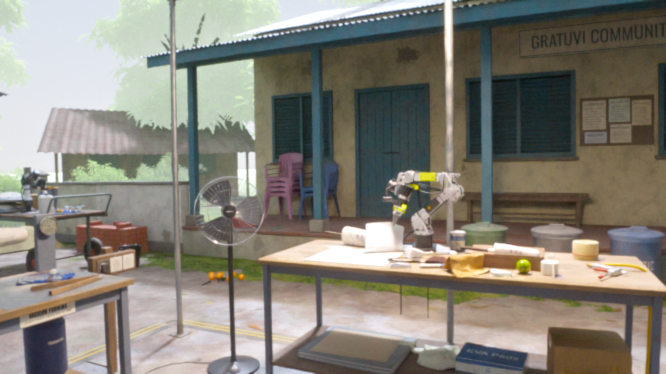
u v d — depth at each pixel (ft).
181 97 54.293
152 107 53.776
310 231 19.570
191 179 22.377
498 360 6.820
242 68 59.270
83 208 25.308
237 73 60.314
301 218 25.027
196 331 11.555
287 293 15.071
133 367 9.397
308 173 25.369
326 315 12.747
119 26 60.063
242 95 57.826
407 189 7.923
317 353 7.501
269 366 7.492
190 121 22.267
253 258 20.646
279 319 12.448
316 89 19.345
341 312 12.998
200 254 21.927
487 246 7.159
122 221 22.998
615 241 13.275
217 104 56.191
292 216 26.145
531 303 13.467
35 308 5.792
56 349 7.137
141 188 23.358
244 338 11.054
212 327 11.777
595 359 6.068
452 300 8.466
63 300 6.152
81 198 25.347
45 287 6.564
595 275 5.892
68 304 6.321
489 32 16.359
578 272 6.085
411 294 14.737
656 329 5.202
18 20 54.972
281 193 25.012
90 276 7.099
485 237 14.535
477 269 6.272
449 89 8.323
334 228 20.668
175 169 11.149
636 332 10.839
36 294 6.266
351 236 8.417
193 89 22.188
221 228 9.137
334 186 25.039
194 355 10.034
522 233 18.192
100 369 9.283
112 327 9.087
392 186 8.060
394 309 13.199
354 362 7.191
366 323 12.038
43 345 7.005
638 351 9.711
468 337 10.886
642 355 9.493
